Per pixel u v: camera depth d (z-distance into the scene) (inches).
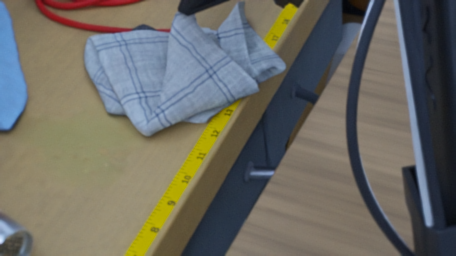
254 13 29.80
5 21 30.71
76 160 24.94
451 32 12.51
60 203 23.70
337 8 38.82
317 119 24.87
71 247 22.44
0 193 24.27
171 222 22.78
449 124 13.01
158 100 25.75
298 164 23.53
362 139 24.03
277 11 29.75
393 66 26.37
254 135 31.66
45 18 30.93
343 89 25.78
